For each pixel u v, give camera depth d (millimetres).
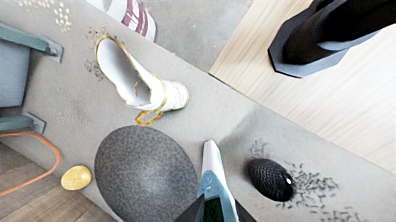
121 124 261
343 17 214
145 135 248
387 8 181
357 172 180
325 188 190
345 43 227
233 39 332
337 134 321
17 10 262
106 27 227
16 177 310
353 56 289
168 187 258
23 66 279
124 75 100
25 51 270
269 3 303
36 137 327
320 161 187
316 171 191
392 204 180
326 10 224
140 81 124
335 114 314
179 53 1015
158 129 242
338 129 319
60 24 247
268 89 335
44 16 252
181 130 231
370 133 308
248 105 194
